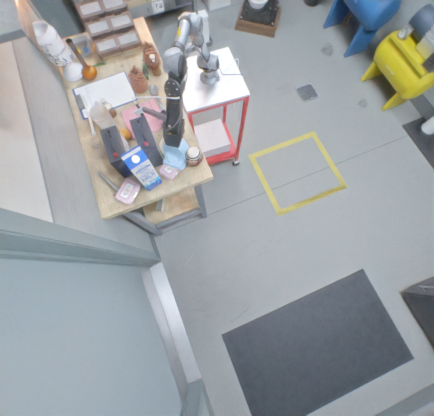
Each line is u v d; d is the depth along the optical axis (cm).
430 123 204.0
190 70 126.9
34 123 77.8
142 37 130.1
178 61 71.8
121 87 119.8
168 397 120.6
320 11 261.9
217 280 180.1
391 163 209.4
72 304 76.1
